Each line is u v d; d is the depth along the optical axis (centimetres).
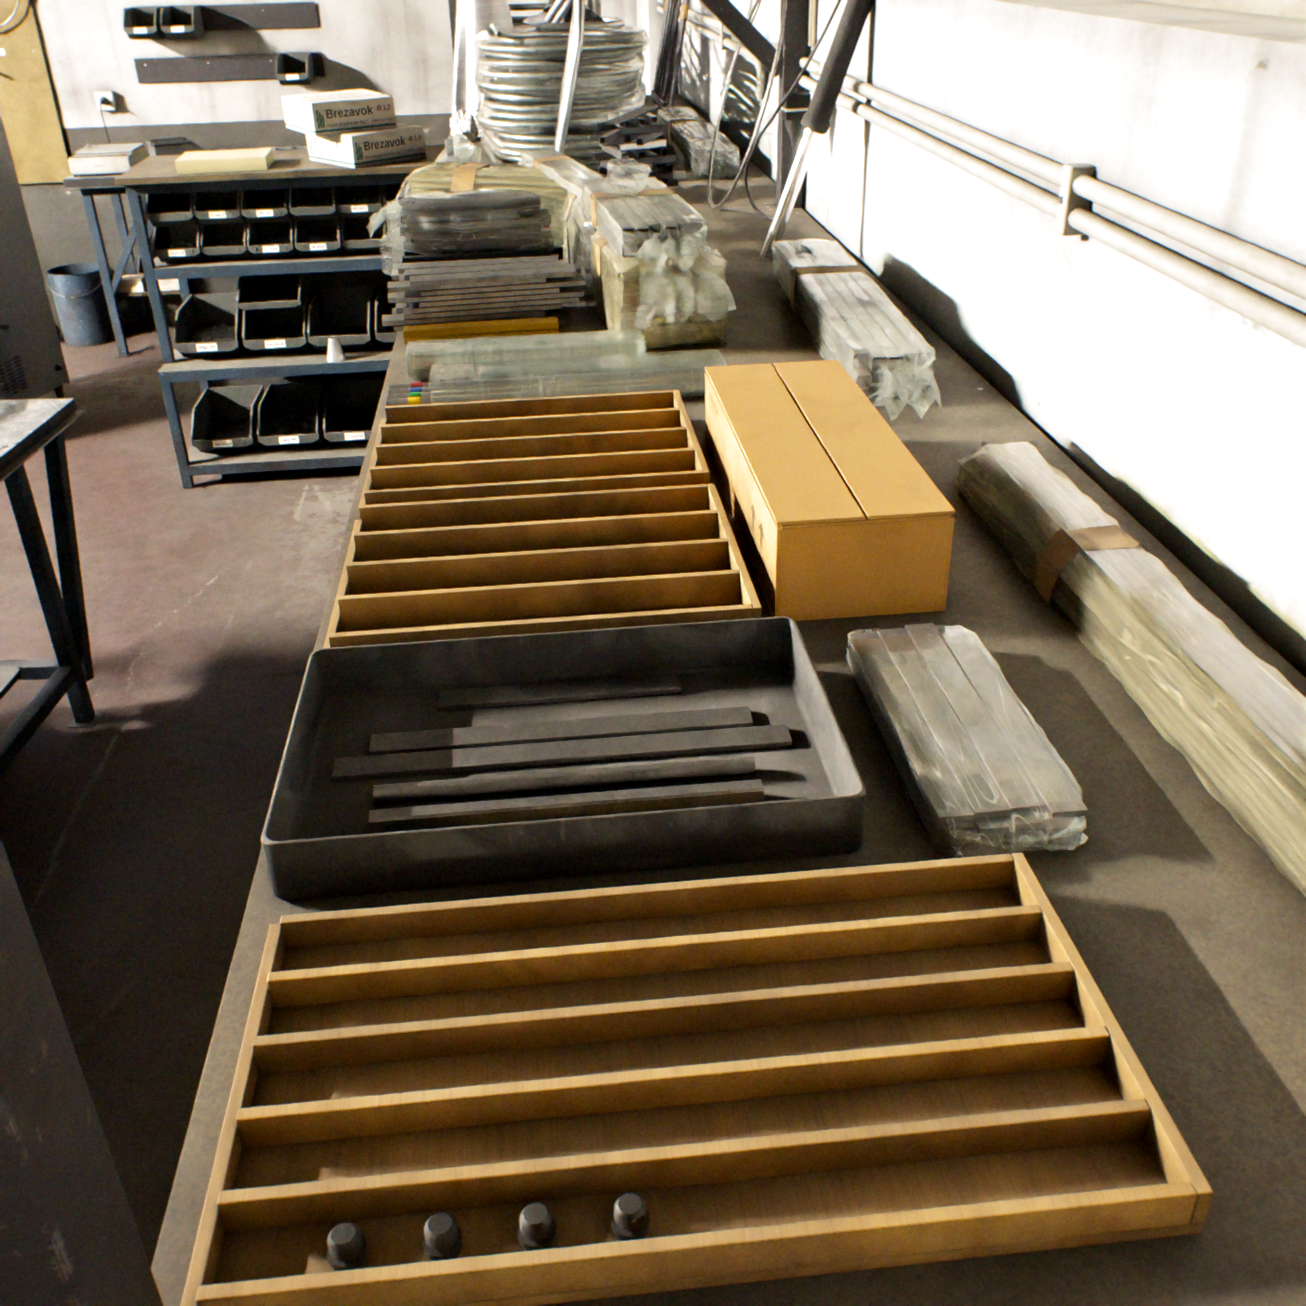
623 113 297.1
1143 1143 65.4
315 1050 70.3
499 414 161.7
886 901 82.0
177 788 311.1
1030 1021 72.8
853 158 242.5
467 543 127.8
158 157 470.6
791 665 107.6
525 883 85.6
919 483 118.6
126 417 554.3
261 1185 64.5
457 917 79.5
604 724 100.8
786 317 206.7
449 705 104.0
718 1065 67.7
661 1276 59.2
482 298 201.9
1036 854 87.0
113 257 663.6
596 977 76.4
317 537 438.8
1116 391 139.6
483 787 93.0
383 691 106.4
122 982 253.6
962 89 180.8
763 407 138.3
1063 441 154.7
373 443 160.3
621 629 106.0
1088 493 140.9
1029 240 160.7
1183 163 122.1
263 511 459.8
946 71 187.0
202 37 618.2
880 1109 67.7
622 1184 63.3
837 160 254.8
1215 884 83.8
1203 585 121.0
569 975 76.1
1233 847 87.1
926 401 169.1
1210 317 119.2
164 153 595.0
